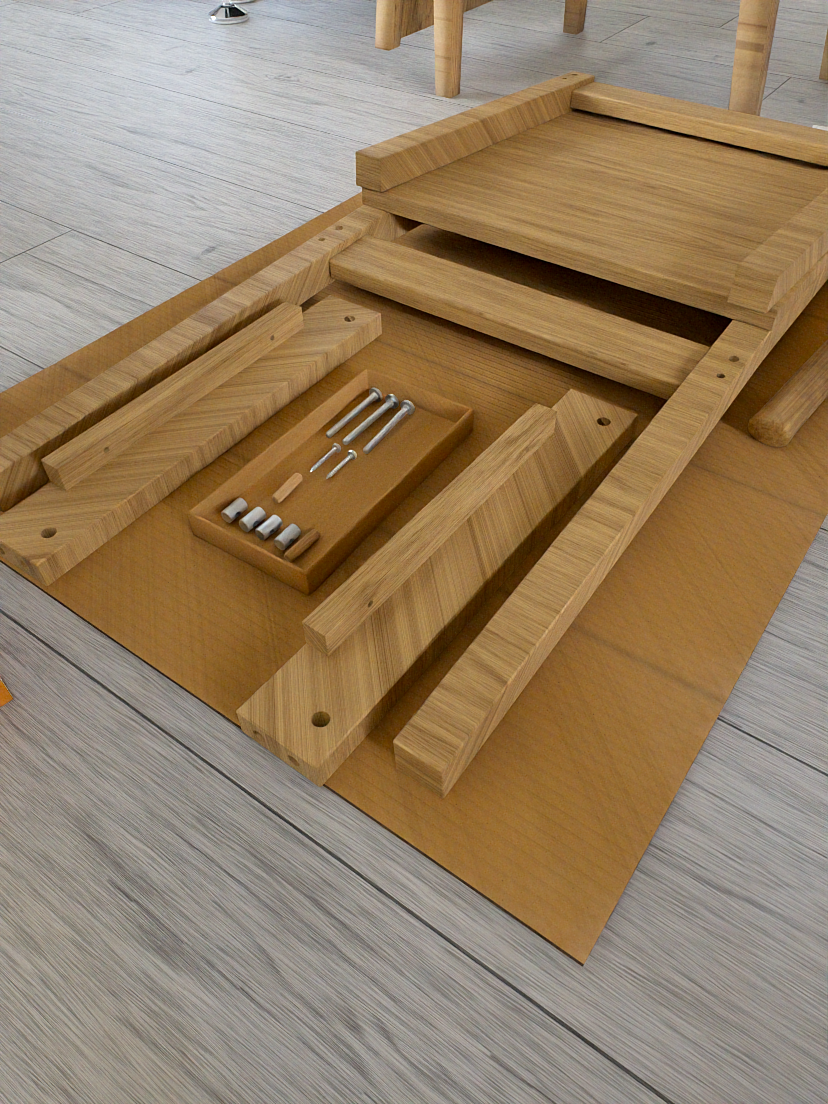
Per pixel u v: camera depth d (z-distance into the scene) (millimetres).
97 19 1518
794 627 524
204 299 805
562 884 408
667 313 779
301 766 442
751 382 700
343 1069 358
